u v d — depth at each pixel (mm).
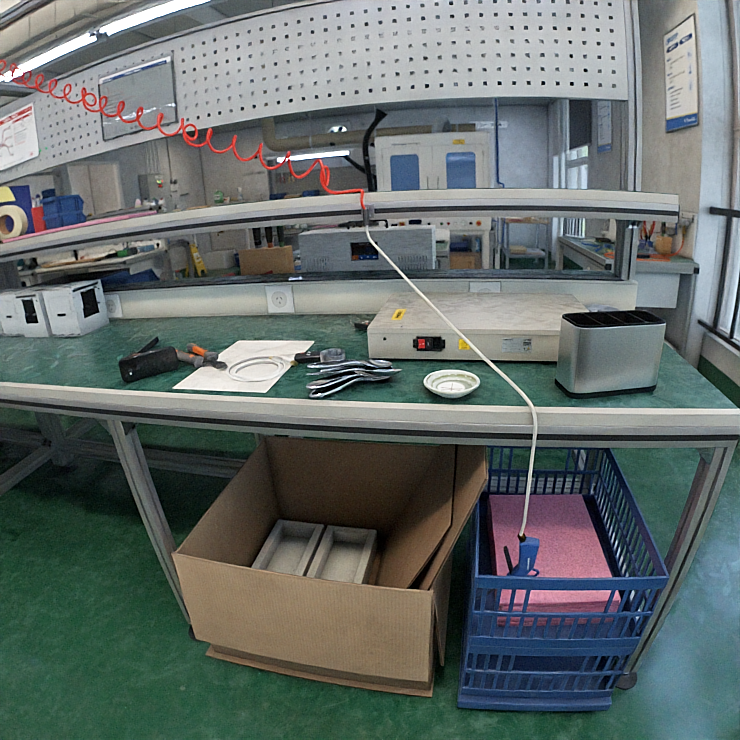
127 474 922
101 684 948
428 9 977
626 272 1135
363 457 1394
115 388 867
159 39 1414
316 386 765
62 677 945
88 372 969
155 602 1246
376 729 879
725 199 2171
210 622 968
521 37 963
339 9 1013
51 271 4275
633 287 1115
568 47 948
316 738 859
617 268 1174
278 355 997
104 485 1849
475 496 737
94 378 929
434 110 6890
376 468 1401
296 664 1020
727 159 2083
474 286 1198
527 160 6911
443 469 1111
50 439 1851
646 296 2431
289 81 1112
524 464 1881
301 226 5544
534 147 6807
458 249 5469
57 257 4958
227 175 7953
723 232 2244
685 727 747
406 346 906
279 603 905
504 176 7088
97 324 1367
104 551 1451
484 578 715
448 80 1042
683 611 1068
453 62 1022
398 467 1384
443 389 764
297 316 1314
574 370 701
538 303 1029
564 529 985
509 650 782
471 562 969
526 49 973
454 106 6804
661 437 653
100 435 2298
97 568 1367
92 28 2449
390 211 973
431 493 1124
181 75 1149
